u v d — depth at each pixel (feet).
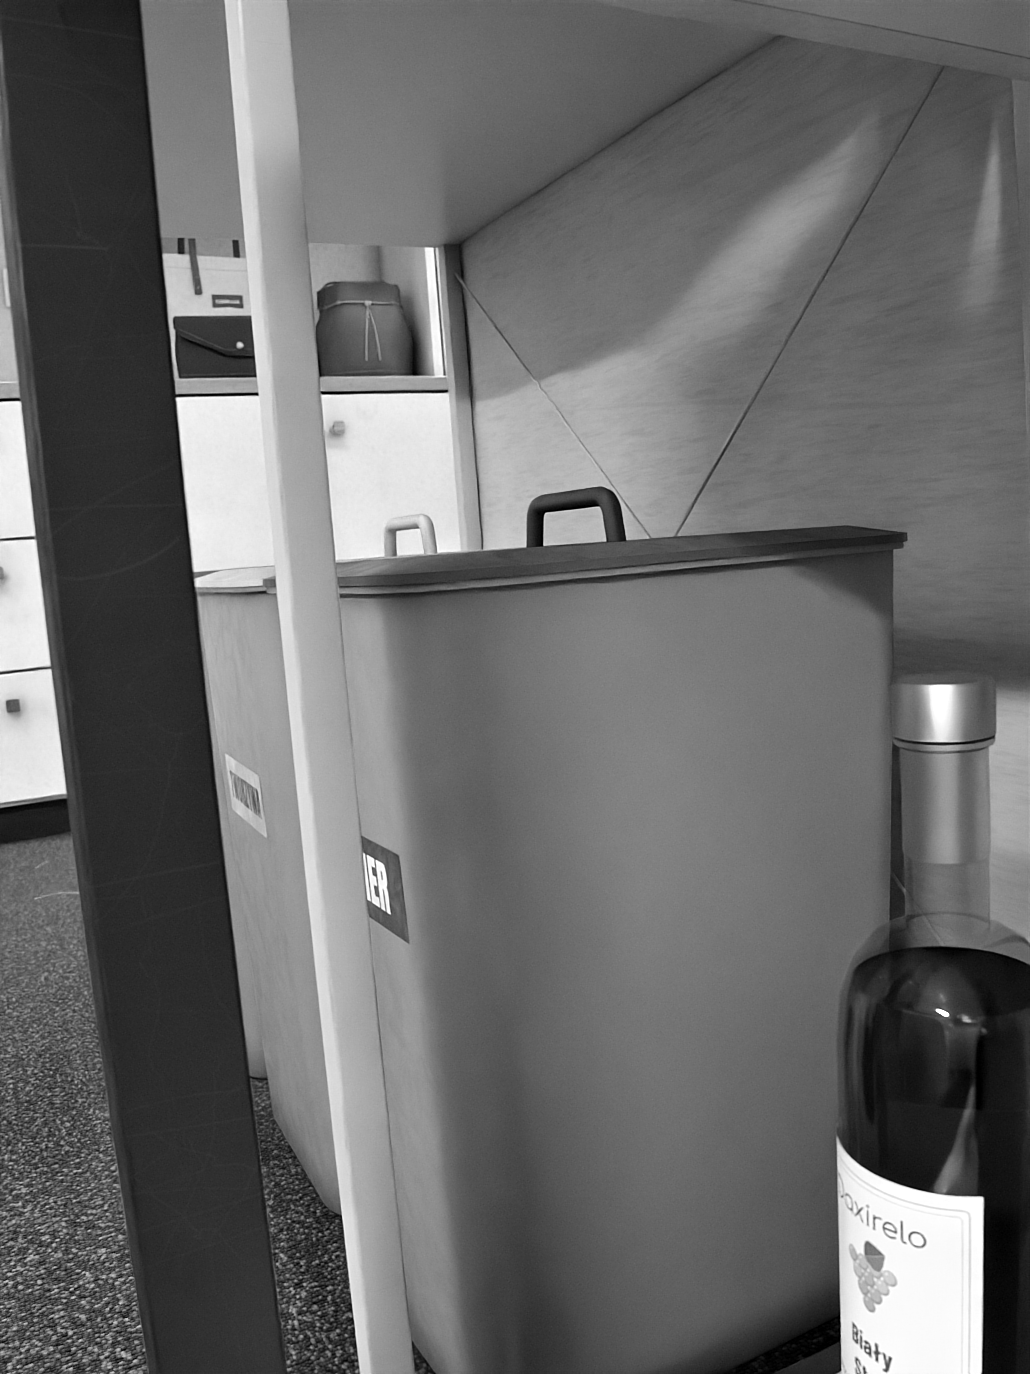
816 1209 2.324
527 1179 1.975
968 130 2.407
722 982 2.136
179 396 7.637
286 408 1.555
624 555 1.910
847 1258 1.279
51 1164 3.290
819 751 2.192
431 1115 2.077
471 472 4.801
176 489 1.072
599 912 1.986
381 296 8.453
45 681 7.326
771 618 2.102
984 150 2.378
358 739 2.110
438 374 8.597
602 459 3.922
